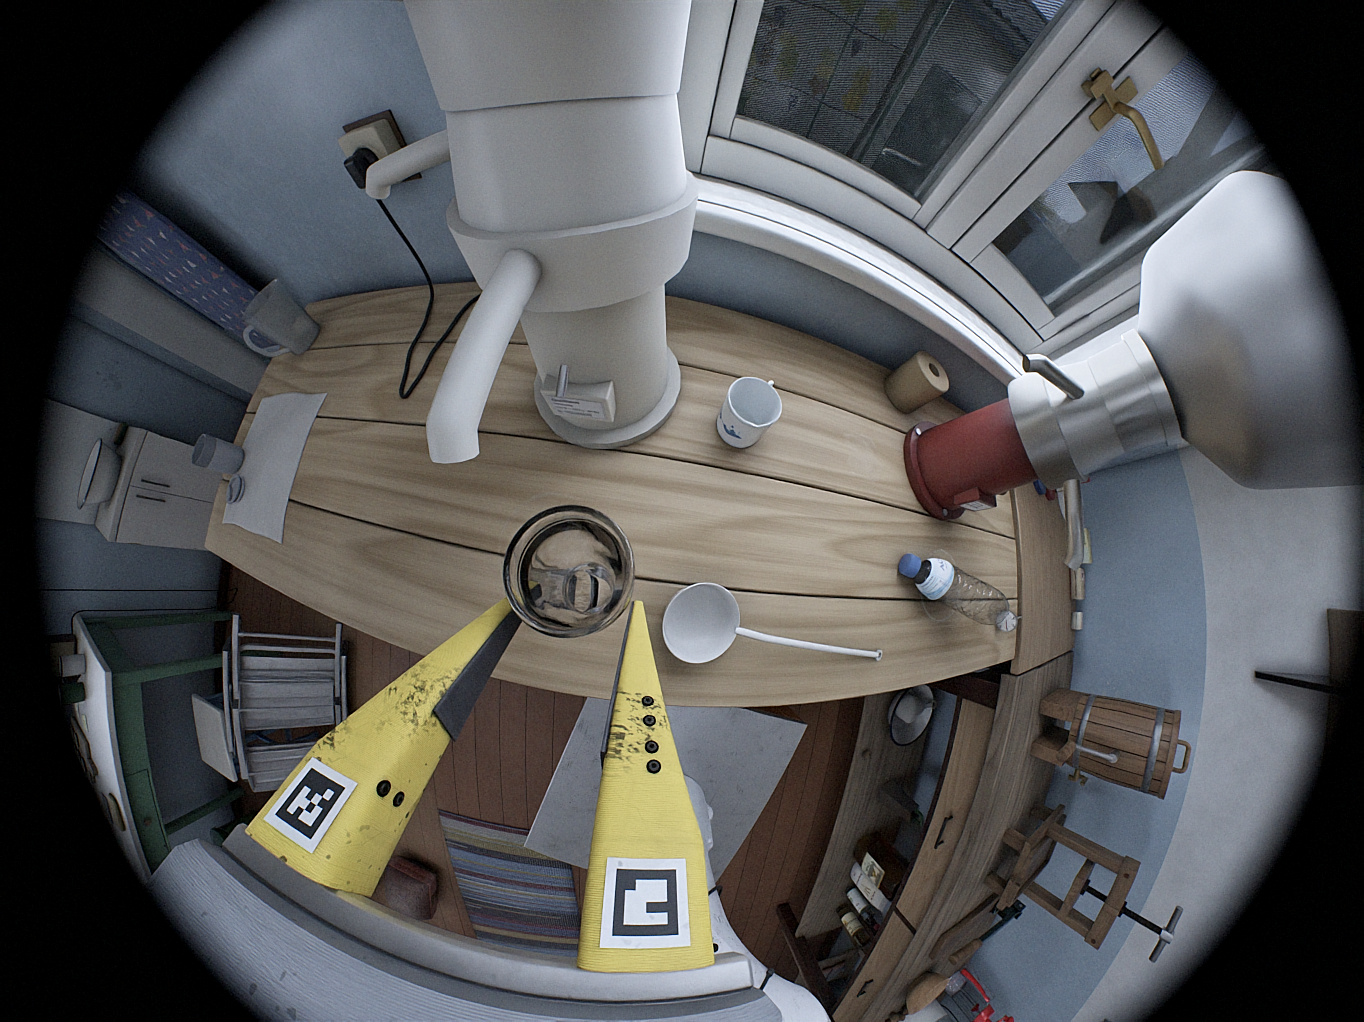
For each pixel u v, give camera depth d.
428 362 0.276
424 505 0.253
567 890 0.667
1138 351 0.085
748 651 0.299
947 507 0.380
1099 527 0.488
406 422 0.262
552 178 0.069
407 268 0.268
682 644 0.273
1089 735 0.257
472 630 0.073
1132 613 0.341
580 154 0.064
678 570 0.301
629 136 0.065
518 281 0.092
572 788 0.319
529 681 0.247
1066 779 0.353
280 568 0.175
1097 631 0.438
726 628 0.285
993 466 0.274
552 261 0.100
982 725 0.459
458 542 0.257
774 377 0.376
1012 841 0.289
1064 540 0.547
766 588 0.317
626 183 0.083
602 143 0.063
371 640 0.742
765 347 0.385
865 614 0.337
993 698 0.454
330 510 0.216
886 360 0.446
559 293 0.120
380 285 0.279
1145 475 0.339
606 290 0.128
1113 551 0.433
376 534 0.231
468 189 0.065
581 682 0.259
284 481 0.193
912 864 0.426
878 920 0.625
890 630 0.341
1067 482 0.193
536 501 0.284
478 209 0.074
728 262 0.323
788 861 0.890
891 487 0.385
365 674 0.700
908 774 0.880
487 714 0.818
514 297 0.093
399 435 0.256
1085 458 0.165
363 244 0.194
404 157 0.055
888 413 0.415
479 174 0.059
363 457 0.238
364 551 0.223
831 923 0.640
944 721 0.925
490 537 0.266
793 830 0.937
